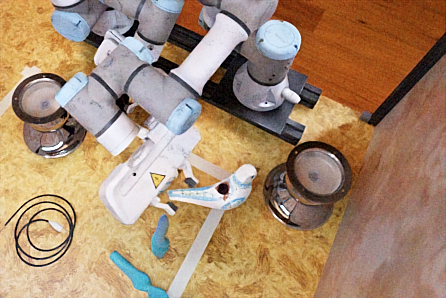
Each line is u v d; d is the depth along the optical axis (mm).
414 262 528
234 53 1133
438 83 764
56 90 982
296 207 946
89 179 1001
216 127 1069
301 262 910
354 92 2057
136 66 714
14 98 938
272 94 1000
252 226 947
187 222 952
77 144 1038
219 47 696
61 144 1033
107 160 1025
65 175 1006
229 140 1051
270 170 1008
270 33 900
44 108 957
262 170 1012
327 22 2273
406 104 897
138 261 911
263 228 945
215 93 1064
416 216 586
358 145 1045
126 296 877
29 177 1003
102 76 713
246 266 906
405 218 618
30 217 957
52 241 931
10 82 1135
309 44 2200
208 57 695
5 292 880
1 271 900
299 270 902
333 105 1100
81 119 709
